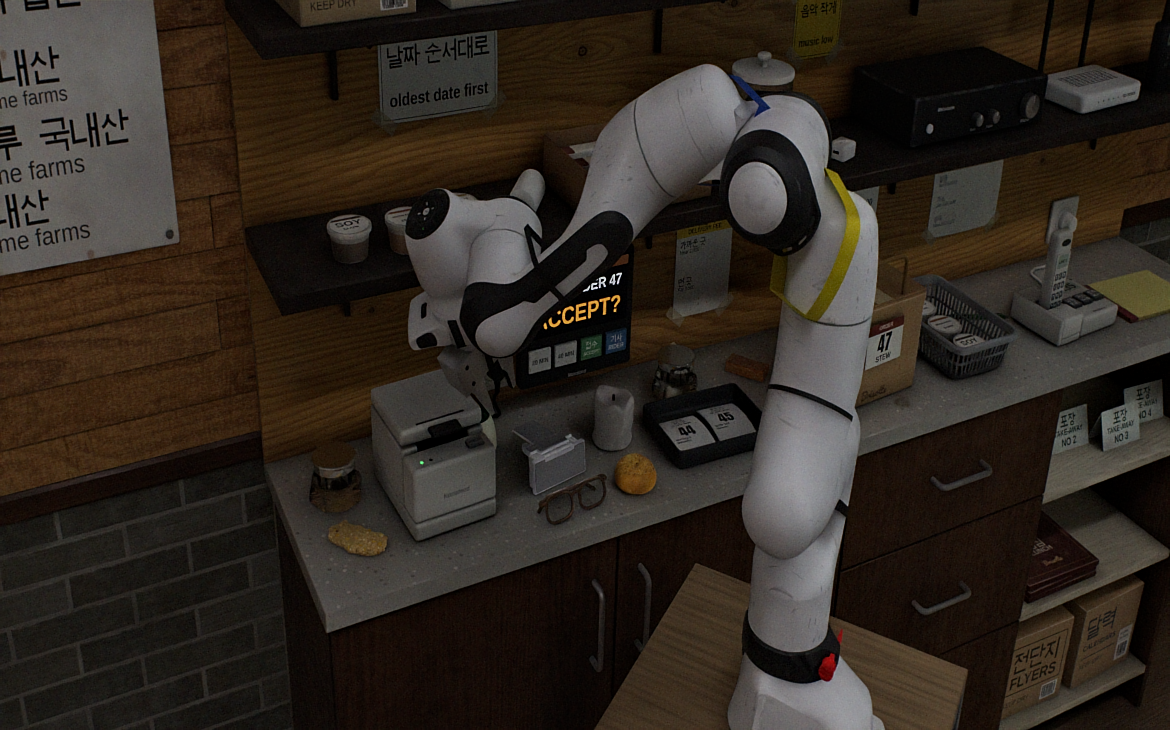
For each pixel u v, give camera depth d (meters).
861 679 1.782
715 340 2.447
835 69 2.350
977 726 2.717
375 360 2.100
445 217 1.561
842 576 2.315
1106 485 3.047
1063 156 2.742
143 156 1.812
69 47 1.712
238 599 2.161
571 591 2.002
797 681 1.604
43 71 1.707
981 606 2.563
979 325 2.547
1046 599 2.741
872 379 2.260
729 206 1.362
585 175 1.932
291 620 2.124
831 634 1.631
